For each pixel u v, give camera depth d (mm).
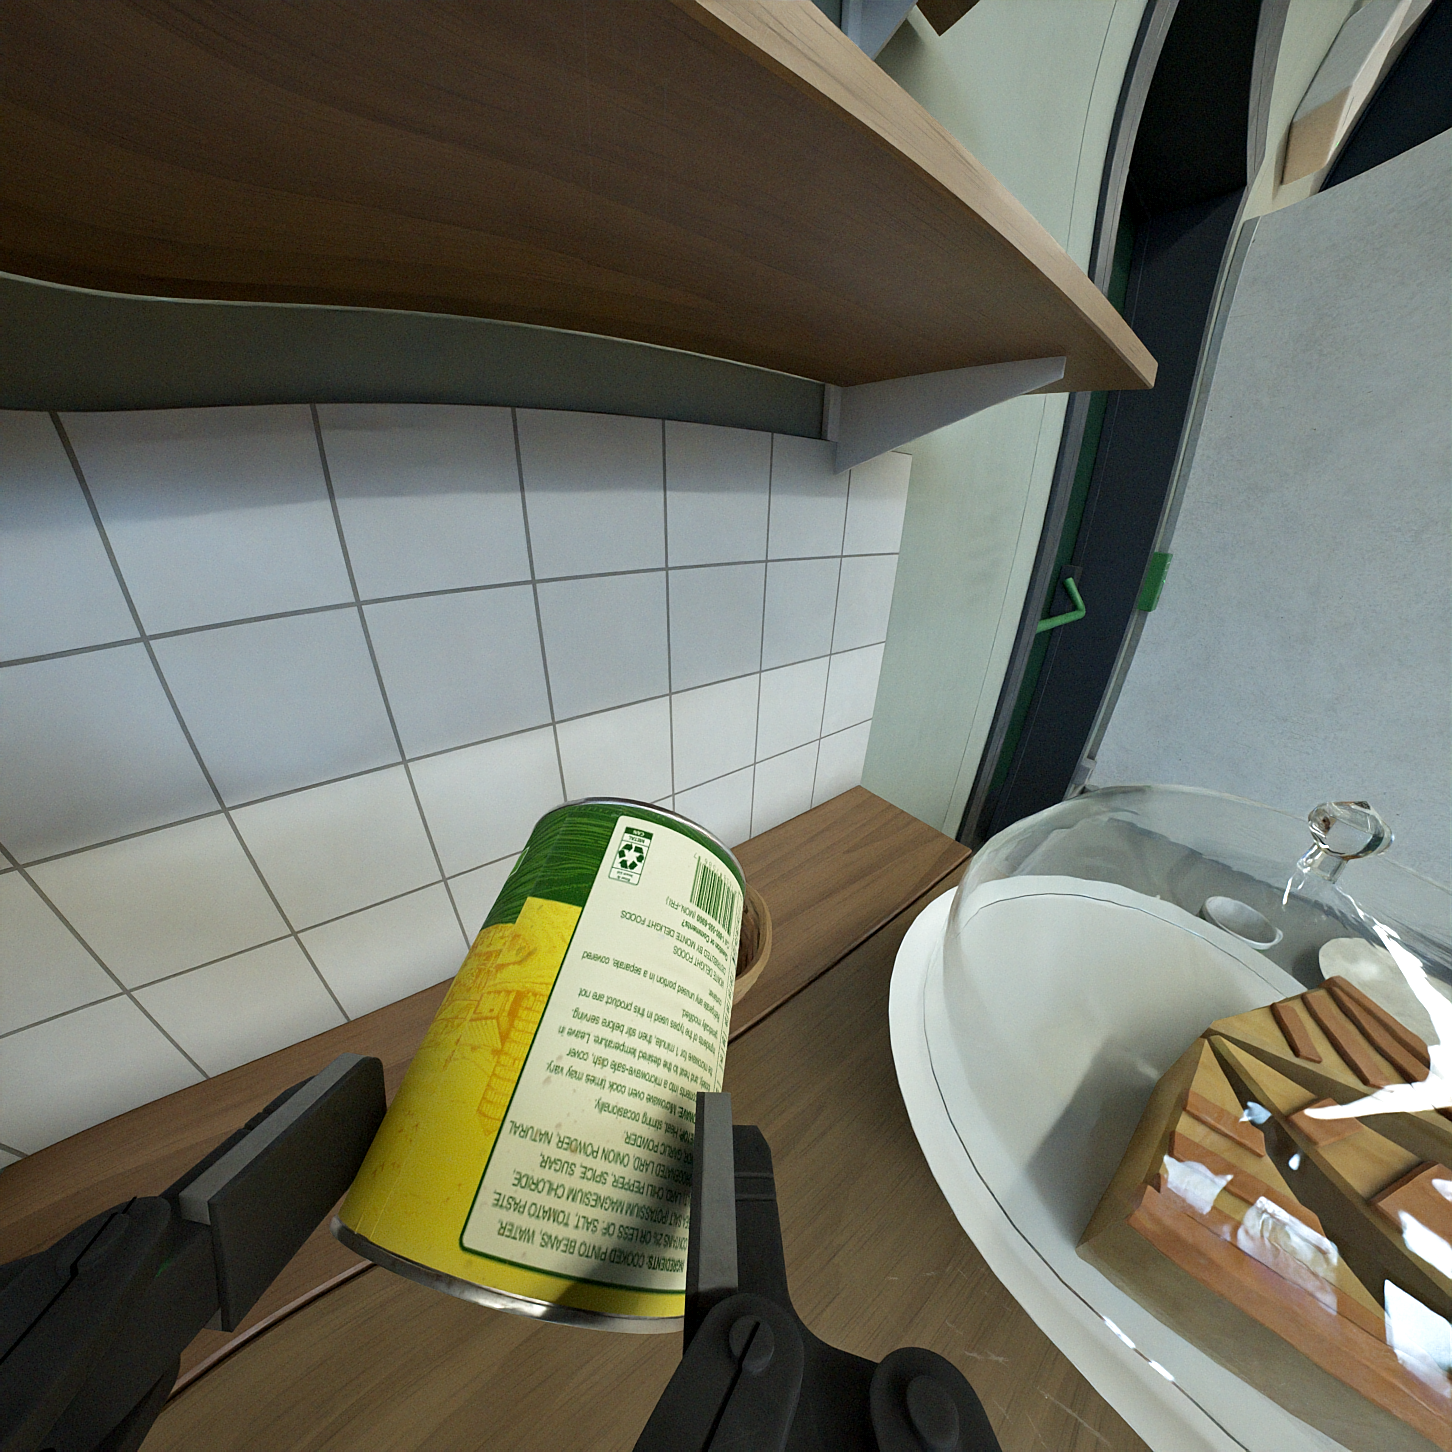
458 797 313
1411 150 751
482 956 103
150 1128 239
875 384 345
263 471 195
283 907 269
